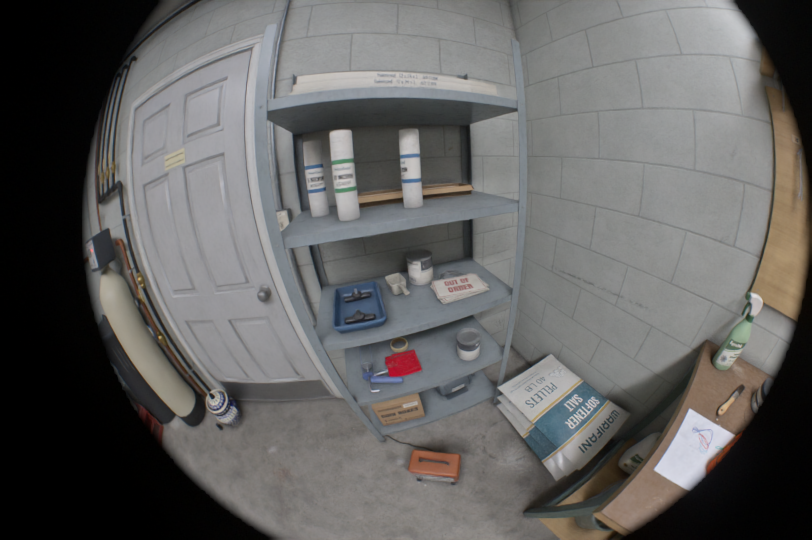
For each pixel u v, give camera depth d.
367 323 0.608
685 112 0.352
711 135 0.286
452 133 0.958
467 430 0.872
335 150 0.507
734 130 0.194
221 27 0.327
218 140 0.535
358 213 0.586
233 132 0.563
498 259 1.256
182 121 0.400
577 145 0.823
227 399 0.575
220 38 0.356
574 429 0.534
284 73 0.592
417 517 0.319
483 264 1.218
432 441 0.806
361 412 0.660
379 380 0.750
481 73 0.931
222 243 0.636
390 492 0.460
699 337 0.338
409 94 0.477
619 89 0.560
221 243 0.634
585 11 0.514
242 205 0.655
